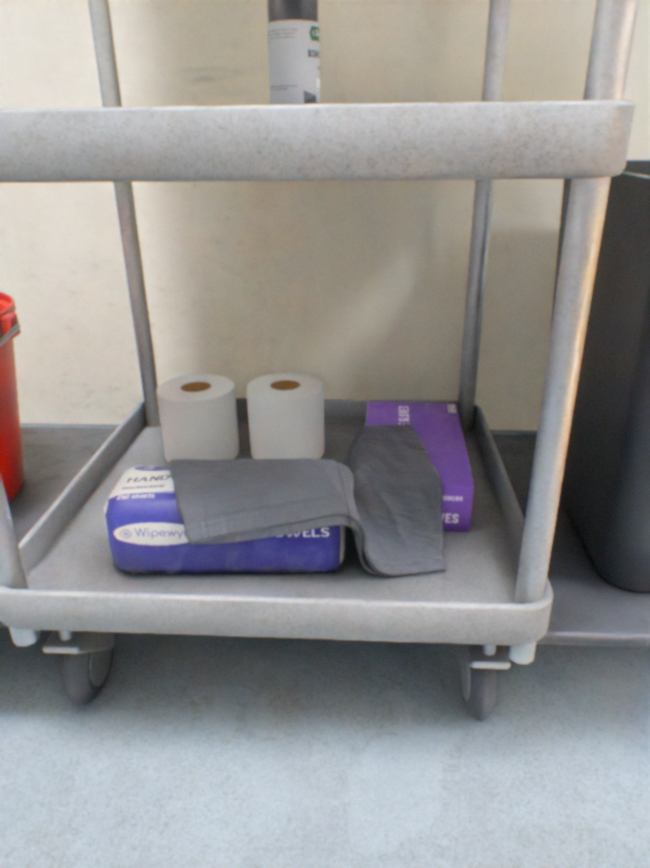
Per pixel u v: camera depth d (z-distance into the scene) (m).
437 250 1.000
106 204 1.000
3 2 0.895
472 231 0.870
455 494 0.719
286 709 0.728
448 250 0.999
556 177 0.423
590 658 0.793
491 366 1.073
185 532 0.622
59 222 1.016
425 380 1.090
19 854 0.585
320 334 1.067
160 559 0.655
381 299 1.037
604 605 0.637
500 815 0.614
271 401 0.845
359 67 0.902
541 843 0.589
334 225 0.993
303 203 0.982
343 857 0.580
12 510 0.808
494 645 0.642
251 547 0.648
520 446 0.954
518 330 1.045
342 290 1.034
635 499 0.608
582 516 0.725
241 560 0.655
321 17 0.880
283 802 0.628
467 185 0.958
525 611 0.567
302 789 0.640
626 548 0.633
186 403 0.840
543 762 0.664
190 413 0.846
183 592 0.649
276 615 0.585
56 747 0.687
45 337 1.097
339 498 0.633
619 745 0.681
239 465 0.675
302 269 1.024
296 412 0.852
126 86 0.930
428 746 0.683
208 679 0.769
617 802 0.624
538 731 0.698
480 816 0.613
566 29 0.870
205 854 0.584
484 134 0.412
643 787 0.638
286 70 0.743
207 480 0.645
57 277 1.053
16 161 0.435
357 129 0.415
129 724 0.712
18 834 0.602
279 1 0.717
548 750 0.677
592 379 0.683
